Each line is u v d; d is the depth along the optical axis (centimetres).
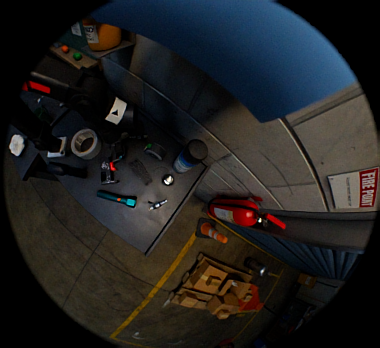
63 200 90.0
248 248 162.9
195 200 146.6
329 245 23.5
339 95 8.7
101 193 32.5
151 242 37.5
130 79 36.5
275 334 108.8
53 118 33.7
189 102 33.0
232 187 65.0
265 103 6.4
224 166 51.8
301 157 23.8
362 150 9.7
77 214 94.4
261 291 159.0
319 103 12.6
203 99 29.4
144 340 70.3
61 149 29.2
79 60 27.7
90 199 32.7
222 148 42.4
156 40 6.6
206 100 29.1
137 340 66.5
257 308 96.9
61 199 89.1
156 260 116.0
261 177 41.5
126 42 19.8
